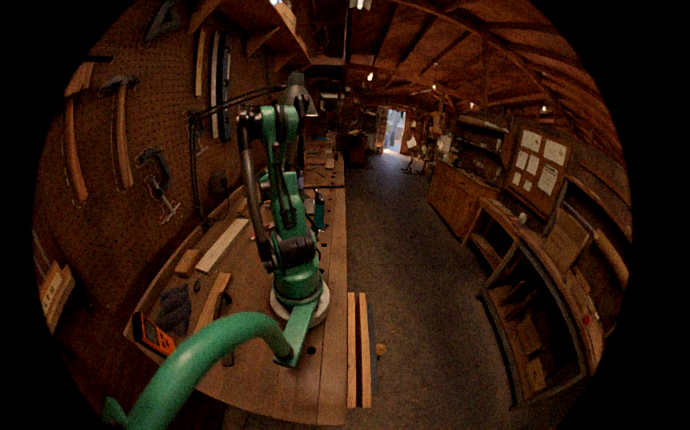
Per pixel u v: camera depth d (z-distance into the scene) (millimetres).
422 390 729
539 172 878
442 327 1129
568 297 278
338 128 5734
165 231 418
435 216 2657
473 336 998
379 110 5646
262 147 1162
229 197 793
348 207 2682
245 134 172
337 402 226
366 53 2723
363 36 2064
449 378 756
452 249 1967
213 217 668
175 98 318
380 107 5553
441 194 2495
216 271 471
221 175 682
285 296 325
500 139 1410
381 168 4747
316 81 2952
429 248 1972
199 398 395
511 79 1418
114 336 138
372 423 580
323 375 275
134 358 179
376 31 1828
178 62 240
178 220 483
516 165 1224
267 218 733
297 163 782
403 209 2759
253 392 222
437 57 2115
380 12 1249
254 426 499
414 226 2359
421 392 718
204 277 444
